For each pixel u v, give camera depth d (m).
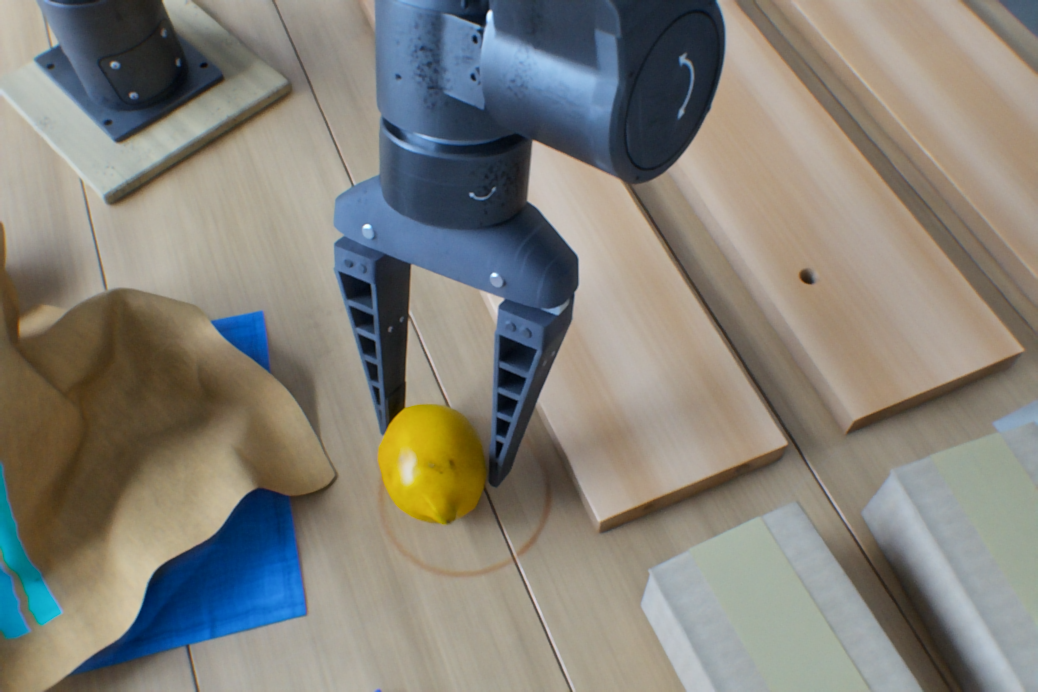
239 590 0.432
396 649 0.419
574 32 0.257
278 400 0.478
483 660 0.415
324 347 0.503
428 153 0.328
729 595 0.377
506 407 0.408
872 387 0.464
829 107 0.588
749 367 0.490
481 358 0.497
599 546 0.441
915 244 0.510
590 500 0.437
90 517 0.451
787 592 0.377
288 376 0.494
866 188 0.532
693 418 0.458
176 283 0.527
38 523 0.435
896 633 0.417
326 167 0.571
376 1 0.313
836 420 0.472
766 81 0.578
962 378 0.470
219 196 0.560
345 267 0.400
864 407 0.459
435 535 0.446
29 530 0.428
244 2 0.653
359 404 0.484
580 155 0.286
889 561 0.432
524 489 0.457
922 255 0.506
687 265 0.526
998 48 0.589
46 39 0.638
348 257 0.396
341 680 0.412
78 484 0.460
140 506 0.436
